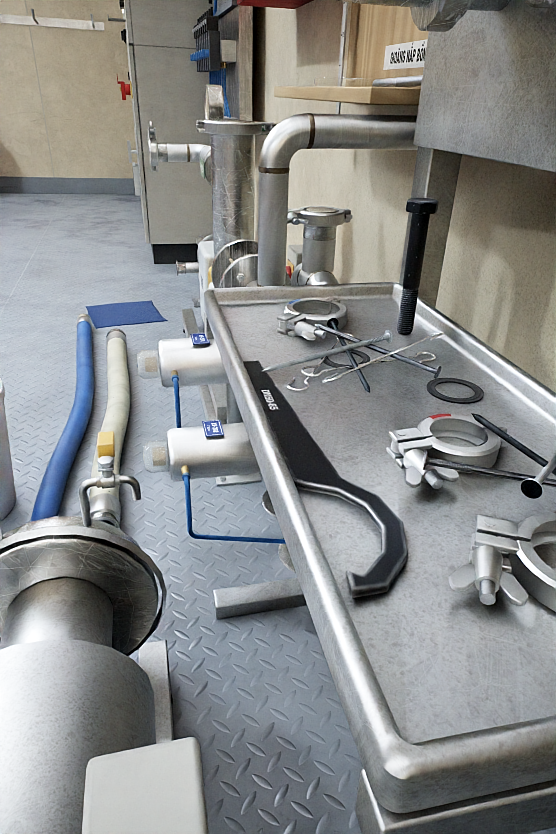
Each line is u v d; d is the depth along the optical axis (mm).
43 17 4093
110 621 694
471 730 244
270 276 772
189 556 1089
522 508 376
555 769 232
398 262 1093
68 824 428
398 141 727
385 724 226
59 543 660
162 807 320
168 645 915
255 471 944
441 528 356
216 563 1075
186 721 807
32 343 1963
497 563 310
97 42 4225
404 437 416
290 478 369
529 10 487
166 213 2787
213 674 872
